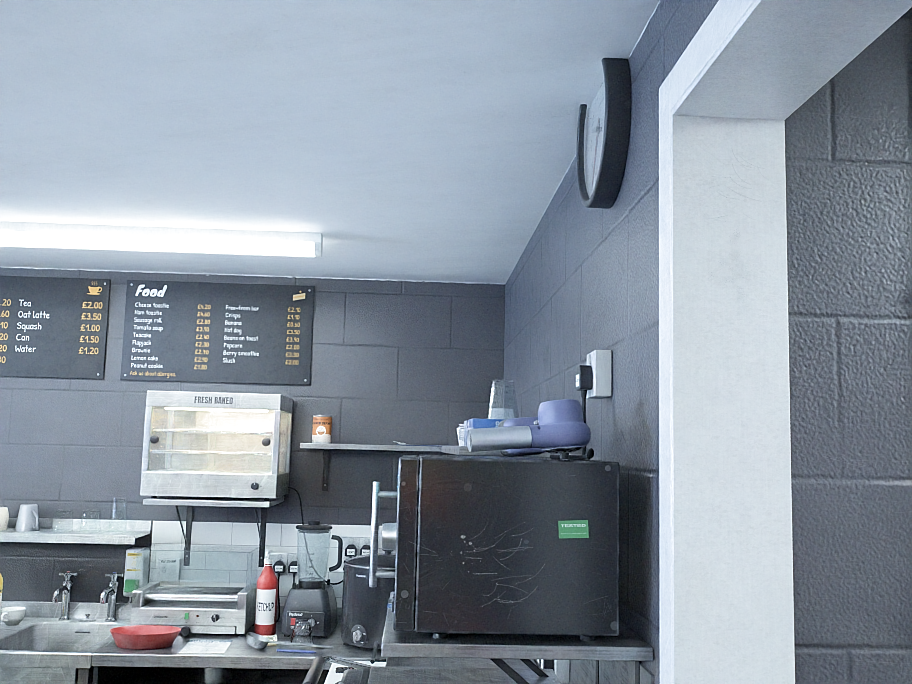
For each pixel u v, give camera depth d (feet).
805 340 4.116
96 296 12.278
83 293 12.275
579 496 4.441
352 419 12.280
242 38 5.180
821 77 3.723
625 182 5.284
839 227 4.188
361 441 12.251
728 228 4.132
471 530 4.397
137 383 12.204
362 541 11.976
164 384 12.219
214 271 12.264
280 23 4.983
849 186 4.214
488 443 4.490
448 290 12.554
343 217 9.184
